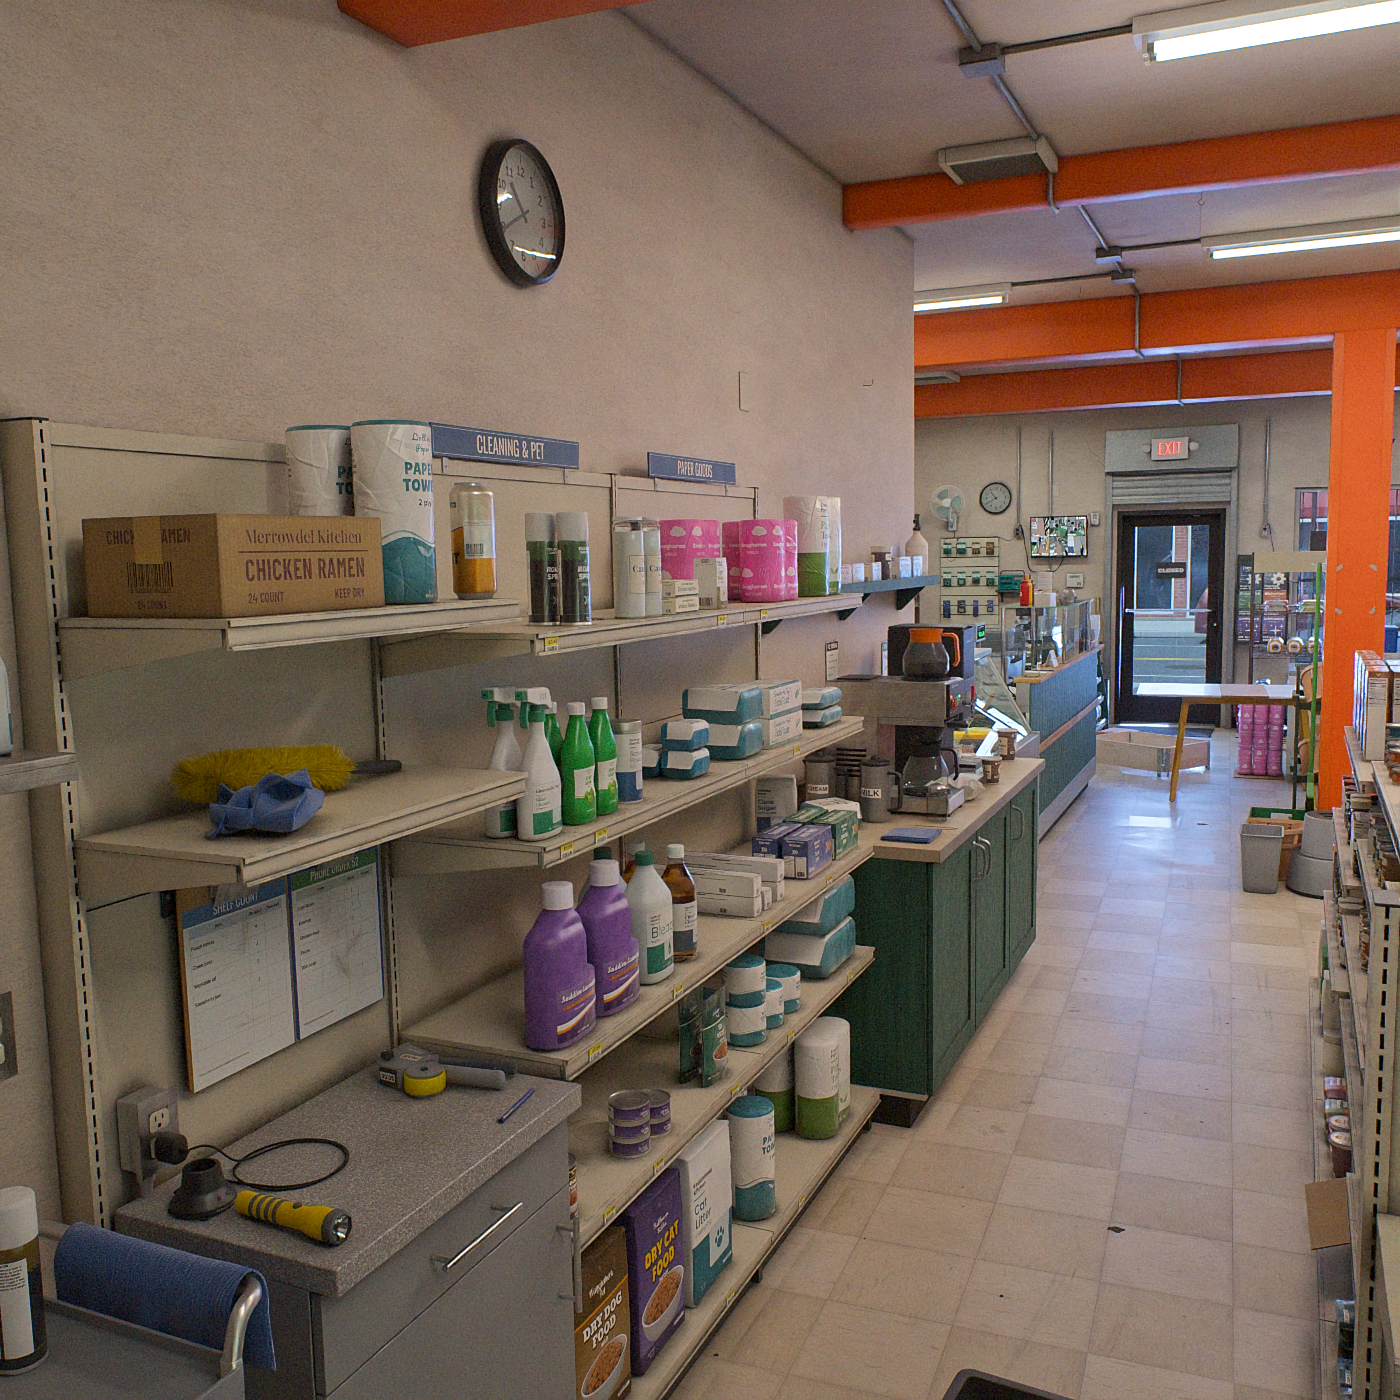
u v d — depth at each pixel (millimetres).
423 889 2489
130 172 1890
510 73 2781
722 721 3125
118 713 1829
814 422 4589
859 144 4310
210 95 2024
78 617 1764
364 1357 1771
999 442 13226
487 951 2696
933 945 3974
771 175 4153
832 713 3697
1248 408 12235
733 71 3631
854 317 4964
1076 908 6473
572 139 3023
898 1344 2959
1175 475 12498
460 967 2609
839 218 4771
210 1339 1587
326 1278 1677
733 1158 3223
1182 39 3280
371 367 2393
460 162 2626
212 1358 1550
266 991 2082
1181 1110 4148
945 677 4460
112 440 1801
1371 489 6650
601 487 3079
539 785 2272
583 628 2333
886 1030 4049
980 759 5232
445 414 2605
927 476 13572
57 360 1789
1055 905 6534
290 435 2019
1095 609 13019
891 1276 3236
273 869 1686
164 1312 1618
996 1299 3128
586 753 2410
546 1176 2200
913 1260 3307
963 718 4783
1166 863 7343
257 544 1676
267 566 1693
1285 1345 2927
